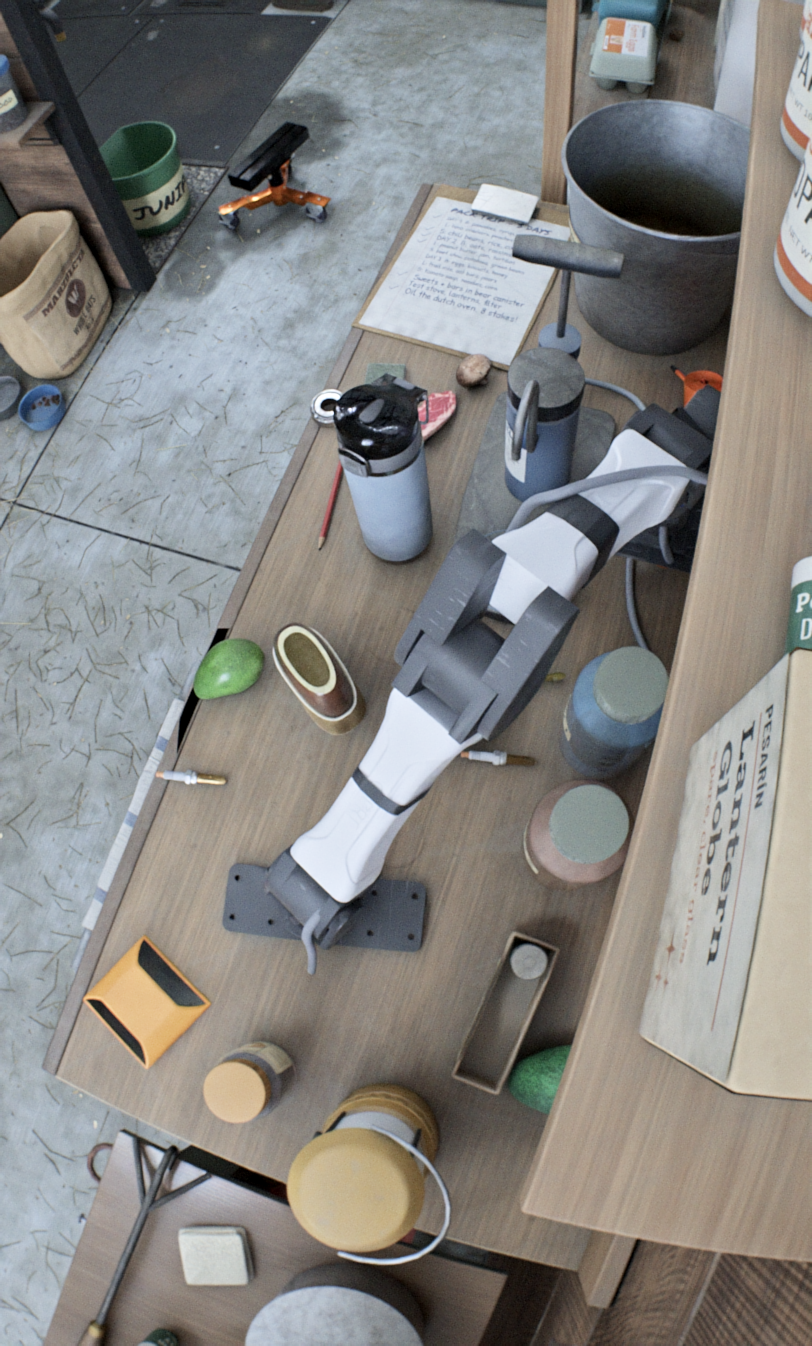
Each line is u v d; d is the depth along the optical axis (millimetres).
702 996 220
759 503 387
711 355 1038
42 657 1894
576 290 1062
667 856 319
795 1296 281
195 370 2244
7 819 1719
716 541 381
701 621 364
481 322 1089
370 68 2862
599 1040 289
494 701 542
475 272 1132
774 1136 261
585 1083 281
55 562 2010
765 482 392
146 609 1927
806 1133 259
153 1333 606
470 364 1020
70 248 2078
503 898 770
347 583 939
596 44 1215
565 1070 294
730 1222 246
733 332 438
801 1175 251
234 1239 661
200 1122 688
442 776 831
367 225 2443
